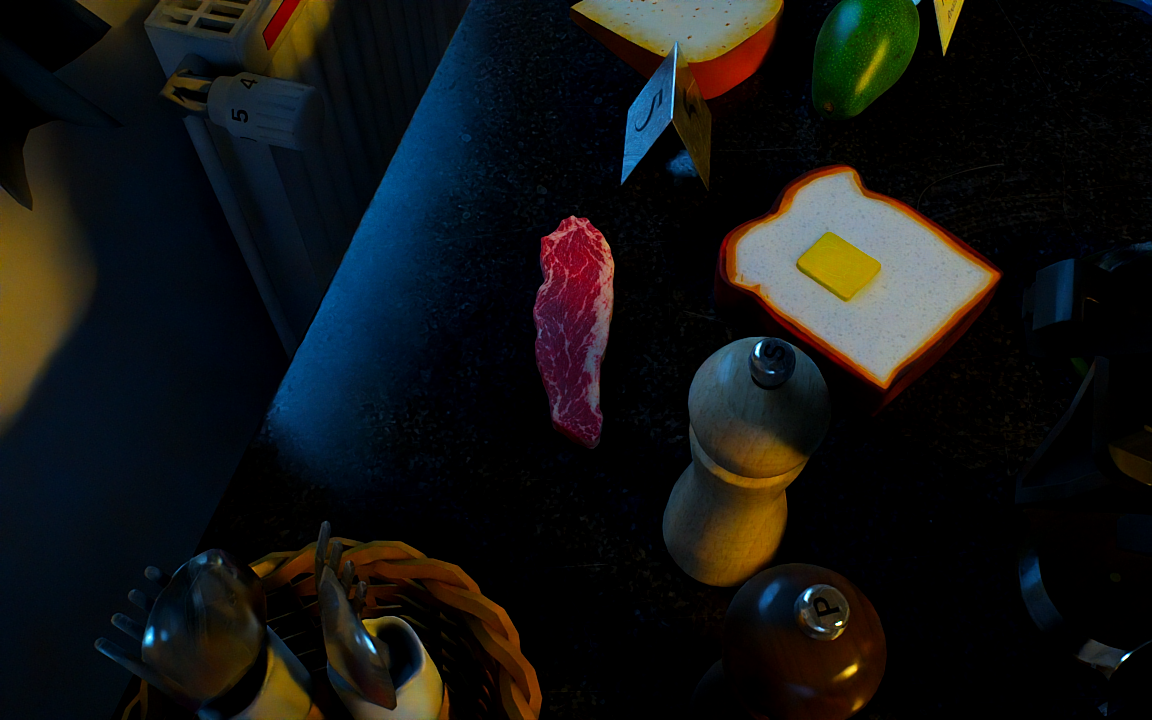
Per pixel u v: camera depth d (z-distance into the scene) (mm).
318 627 392
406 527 498
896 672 459
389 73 1039
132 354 891
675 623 472
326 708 356
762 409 366
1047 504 305
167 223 897
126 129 811
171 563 1043
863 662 321
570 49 675
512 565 487
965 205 601
